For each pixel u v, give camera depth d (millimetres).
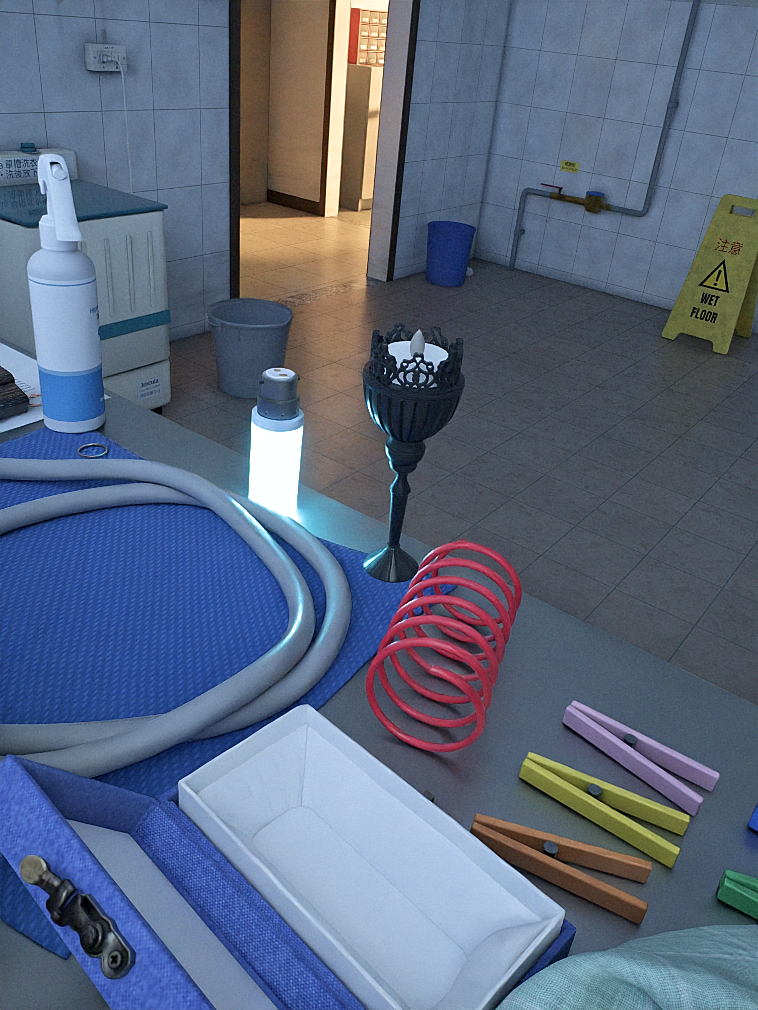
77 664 411
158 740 347
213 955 258
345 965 260
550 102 4123
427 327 3559
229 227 3166
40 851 231
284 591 463
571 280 4390
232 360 2683
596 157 4082
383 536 537
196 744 373
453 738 392
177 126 2814
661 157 3847
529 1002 240
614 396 3071
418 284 4117
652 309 4110
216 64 2844
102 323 2262
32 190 2294
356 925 301
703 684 441
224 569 490
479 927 293
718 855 349
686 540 2226
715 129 3719
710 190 3821
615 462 2595
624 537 2211
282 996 258
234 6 2806
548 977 243
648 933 315
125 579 473
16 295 2126
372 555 505
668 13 3668
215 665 419
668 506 2380
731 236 3528
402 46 3601
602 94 3960
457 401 439
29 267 564
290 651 397
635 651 460
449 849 307
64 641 424
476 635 377
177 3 2642
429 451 2545
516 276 4418
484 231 4598
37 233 2020
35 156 2360
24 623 433
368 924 301
